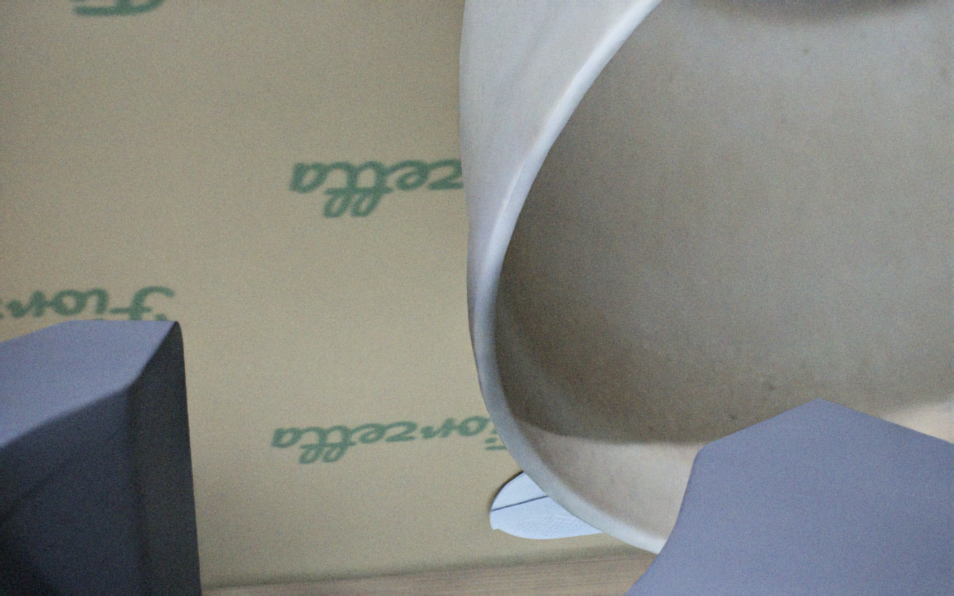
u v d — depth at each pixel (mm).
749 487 127
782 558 114
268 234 325
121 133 296
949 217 279
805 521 122
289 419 378
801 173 278
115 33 277
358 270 339
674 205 265
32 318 333
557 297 232
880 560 116
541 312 223
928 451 143
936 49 282
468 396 384
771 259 272
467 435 397
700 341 257
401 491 413
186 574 172
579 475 217
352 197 321
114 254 322
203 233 322
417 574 450
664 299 256
